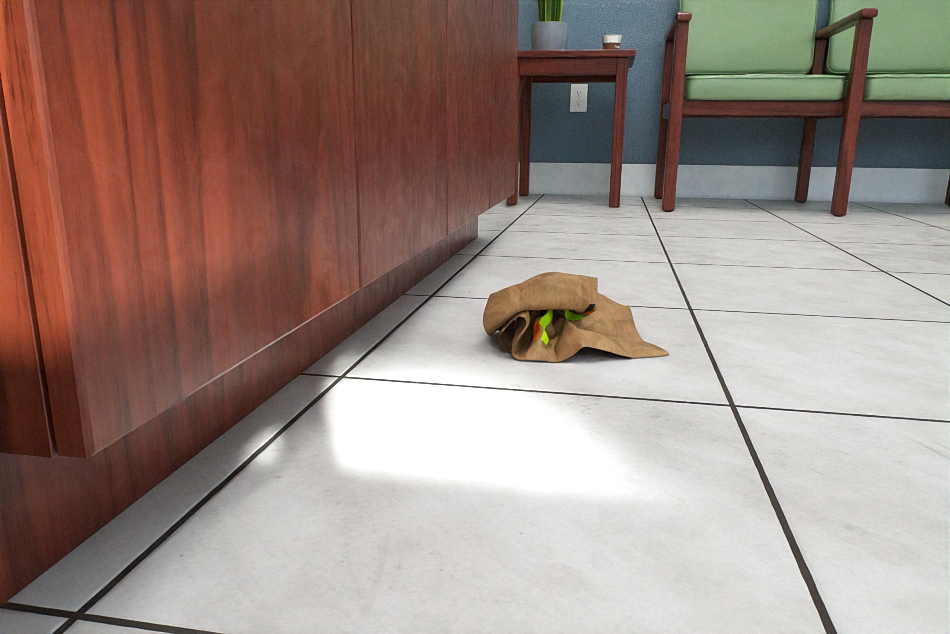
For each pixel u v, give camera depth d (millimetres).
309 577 455
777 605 432
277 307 547
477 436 668
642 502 551
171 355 415
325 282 639
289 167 554
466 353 916
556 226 2152
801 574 463
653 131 3116
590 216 2414
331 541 495
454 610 425
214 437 651
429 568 466
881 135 2953
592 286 931
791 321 1086
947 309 1169
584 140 3179
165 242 404
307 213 592
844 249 1768
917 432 685
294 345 810
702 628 411
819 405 751
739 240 1902
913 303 1208
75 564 467
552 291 913
